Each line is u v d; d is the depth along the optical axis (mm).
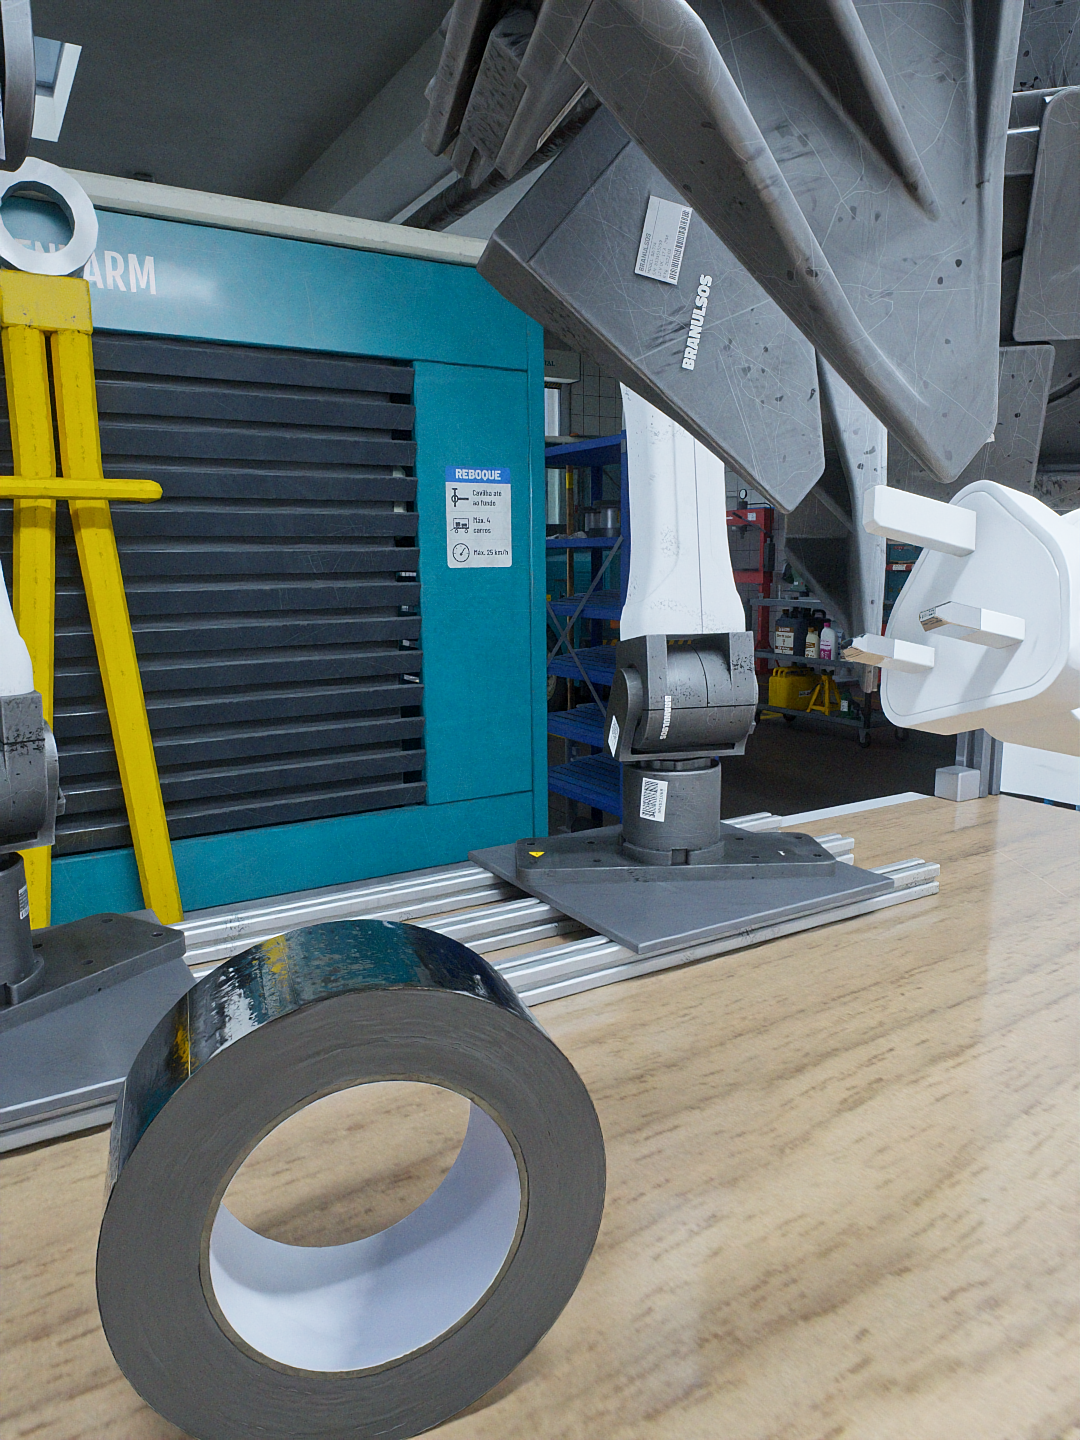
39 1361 282
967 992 512
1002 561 175
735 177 122
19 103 350
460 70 145
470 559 1508
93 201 1176
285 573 1408
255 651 1402
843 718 5907
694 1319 295
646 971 536
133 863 1319
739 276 191
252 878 1405
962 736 923
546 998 503
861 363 138
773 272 134
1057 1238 328
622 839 650
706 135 120
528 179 6143
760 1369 276
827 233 135
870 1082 426
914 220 139
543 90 134
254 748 1387
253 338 1304
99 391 1221
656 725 574
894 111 130
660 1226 336
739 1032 471
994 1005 497
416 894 621
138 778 1240
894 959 554
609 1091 421
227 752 1369
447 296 1432
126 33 4394
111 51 4548
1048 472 256
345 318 1361
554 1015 491
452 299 1436
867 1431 257
